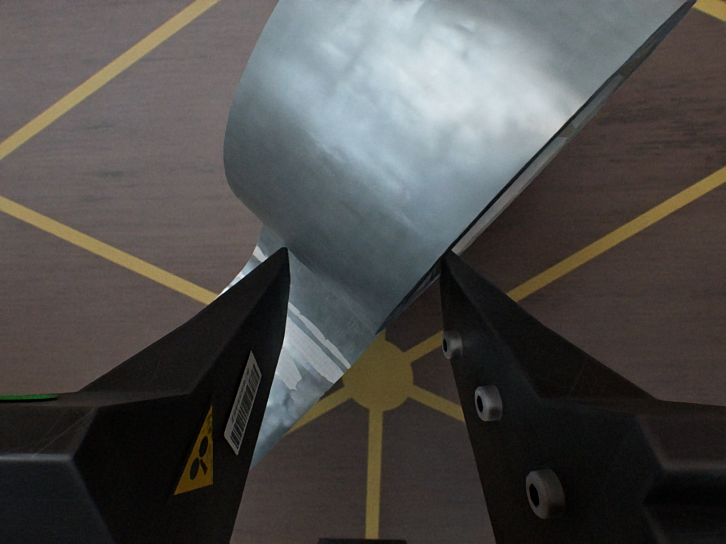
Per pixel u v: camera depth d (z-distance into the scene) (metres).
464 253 0.202
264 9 0.195
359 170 0.073
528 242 0.200
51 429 0.051
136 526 0.062
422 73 0.067
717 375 0.201
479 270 0.203
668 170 0.192
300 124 0.076
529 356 0.082
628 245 0.197
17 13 0.202
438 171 0.068
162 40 0.200
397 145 0.070
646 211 0.195
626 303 0.200
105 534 0.056
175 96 0.202
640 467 0.051
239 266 0.209
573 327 0.203
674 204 0.194
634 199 0.195
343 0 0.069
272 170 0.084
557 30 0.064
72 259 0.214
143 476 0.063
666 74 0.188
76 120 0.206
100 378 0.077
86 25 0.201
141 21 0.199
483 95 0.065
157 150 0.205
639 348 0.202
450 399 0.211
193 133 0.204
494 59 0.065
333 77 0.071
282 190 0.085
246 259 0.209
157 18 0.199
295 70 0.073
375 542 0.058
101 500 0.054
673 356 0.202
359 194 0.075
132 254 0.212
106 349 0.219
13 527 0.055
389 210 0.073
